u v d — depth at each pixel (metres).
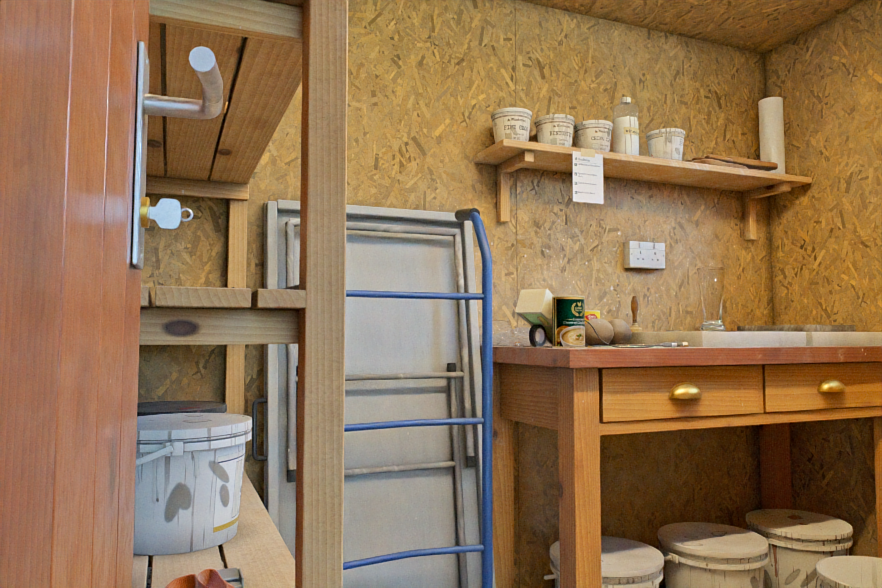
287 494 1.651
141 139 0.528
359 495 1.717
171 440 0.996
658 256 2.254
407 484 1.770
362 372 1.786
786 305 2.430
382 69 1.952
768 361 1.721
